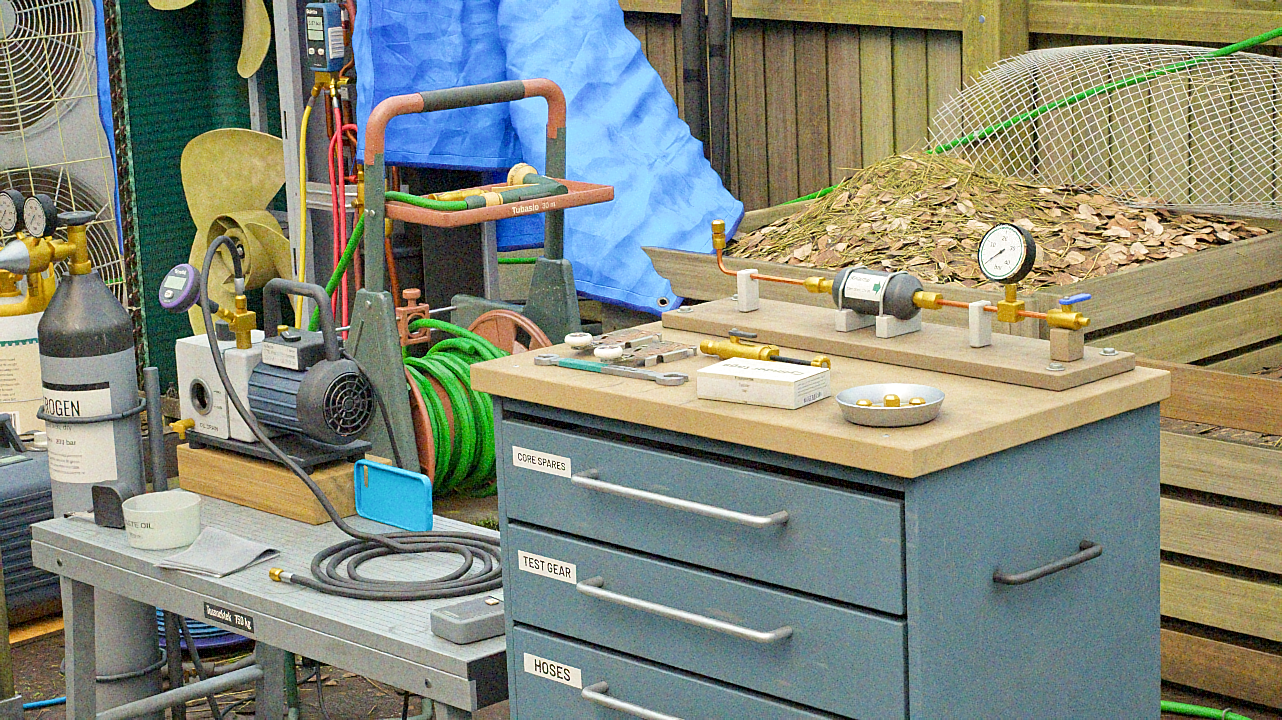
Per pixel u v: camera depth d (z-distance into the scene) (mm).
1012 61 5666
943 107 5961
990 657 2665
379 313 4669
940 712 2620
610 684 2924
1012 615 2681
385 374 4686
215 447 3905
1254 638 4255
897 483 2571
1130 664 2833
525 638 3018
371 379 3710
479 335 5081
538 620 2996
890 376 2828
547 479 2941
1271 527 4158
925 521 2568
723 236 3129
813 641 2684
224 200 5959
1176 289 4745
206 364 3836
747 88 6391
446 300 5605
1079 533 2742
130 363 4005
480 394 4865
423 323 5082
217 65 6196
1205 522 4247
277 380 3736
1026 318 4401
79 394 3962
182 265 3722
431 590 3346
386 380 4687
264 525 3722
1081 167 5715
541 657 3003
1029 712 2721
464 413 4826
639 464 2827
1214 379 4187
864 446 2564
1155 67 5532
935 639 2601
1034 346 2859
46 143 6563
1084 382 2750
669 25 6543
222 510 3811
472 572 3453
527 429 2951
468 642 3159
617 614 2895
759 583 2742
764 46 6330
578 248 5143
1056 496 2707
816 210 5201
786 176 6348
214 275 5976
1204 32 5372
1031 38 5748
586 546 2913
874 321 3004
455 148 5455
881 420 2598
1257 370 4941
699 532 2778
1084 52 5370
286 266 5812
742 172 6454
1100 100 5182
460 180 5592
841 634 2653
